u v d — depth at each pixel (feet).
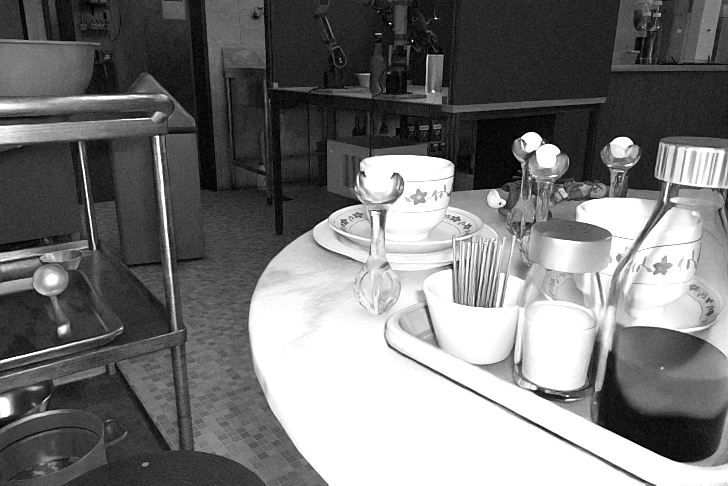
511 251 1.113
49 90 2.557
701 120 12.325
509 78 6.878
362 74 9.904
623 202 1.401
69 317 3.263
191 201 8.758
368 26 10.609
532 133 1.810
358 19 10.444
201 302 7.528
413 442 0.905
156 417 5.124
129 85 19.766
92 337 2.867
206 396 5.448
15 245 8.125
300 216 11.643
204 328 6.809
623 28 15.585
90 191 4.291
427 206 1.618
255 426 5.013
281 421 1.027
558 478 0.830
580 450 0.890
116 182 8.314
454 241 1.116
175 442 4.795
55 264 3.513
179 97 18.714
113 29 19.401
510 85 6.920
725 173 0.739
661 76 10.978
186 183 8.656
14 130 2.323
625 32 15.560
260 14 13.031
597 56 7.829
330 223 1.702
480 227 1.687
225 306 7.414
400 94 7.408
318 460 0.904
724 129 13.062
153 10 17.607
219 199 12.962
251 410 5.239
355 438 0.913
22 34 8.894
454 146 6.694
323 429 0.935
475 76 6.529
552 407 0.885
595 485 0.817
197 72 13.246
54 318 3.249
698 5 11.701
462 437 0.918
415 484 0.816
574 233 0.940
